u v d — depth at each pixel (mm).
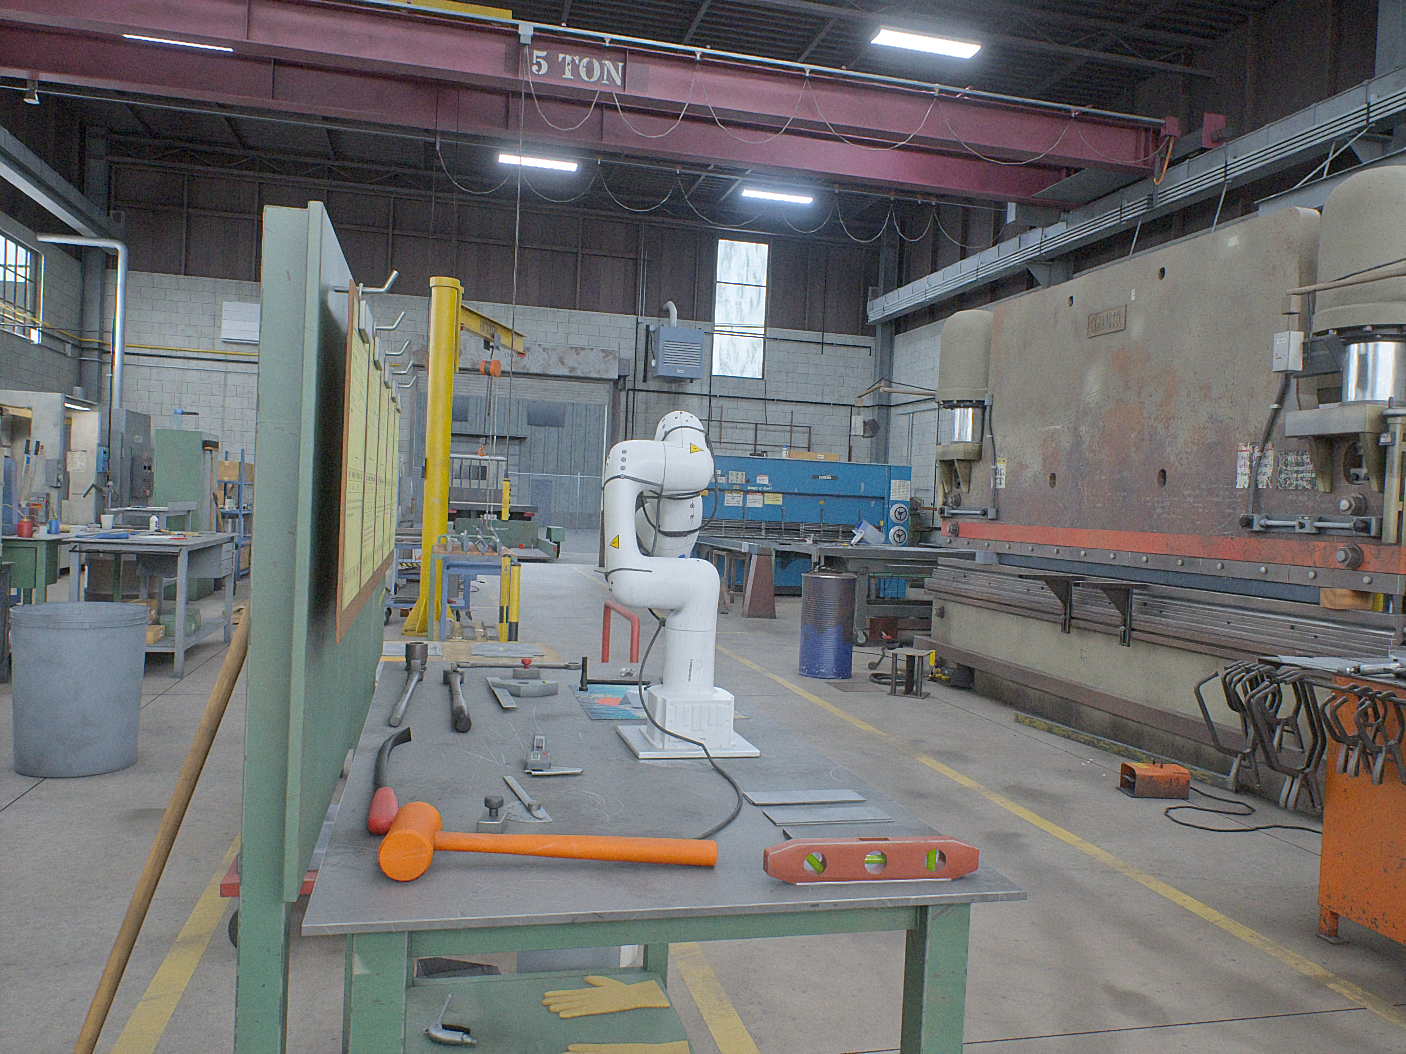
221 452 19059
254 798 931
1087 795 4999
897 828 1260
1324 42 11436
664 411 20985
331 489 1071
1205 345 5687
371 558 1344
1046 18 12314
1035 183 14142
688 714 1598
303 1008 2605
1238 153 11457
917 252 21172
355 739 2294
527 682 2050
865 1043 2562
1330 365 4553
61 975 2715
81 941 2920
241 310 18785
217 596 12015
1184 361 5844
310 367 902
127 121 17885
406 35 10641
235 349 19057
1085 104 15274
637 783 1431
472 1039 2075
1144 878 3854
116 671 4592
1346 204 4603
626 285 20859
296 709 908
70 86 16469
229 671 1415
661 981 2400
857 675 8372
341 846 1123
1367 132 9973
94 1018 1390
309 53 10383
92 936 2955
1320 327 4697
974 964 3045
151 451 18781
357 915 943
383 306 19643
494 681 2042
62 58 11325
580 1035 2140
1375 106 9667
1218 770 5407
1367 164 8476
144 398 18725
